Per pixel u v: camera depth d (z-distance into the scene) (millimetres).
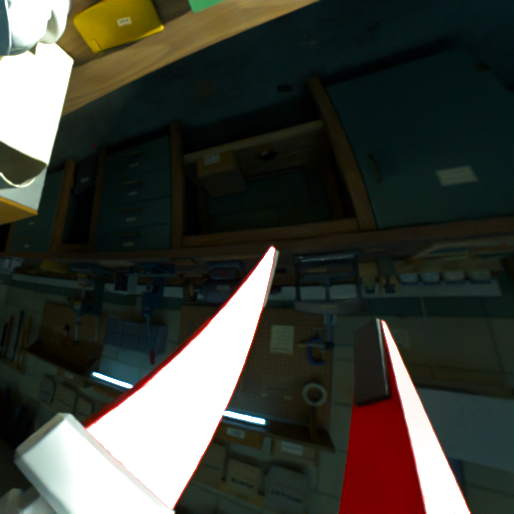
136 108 1461
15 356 2517
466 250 367
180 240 1188
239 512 697
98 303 1779
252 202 1423
